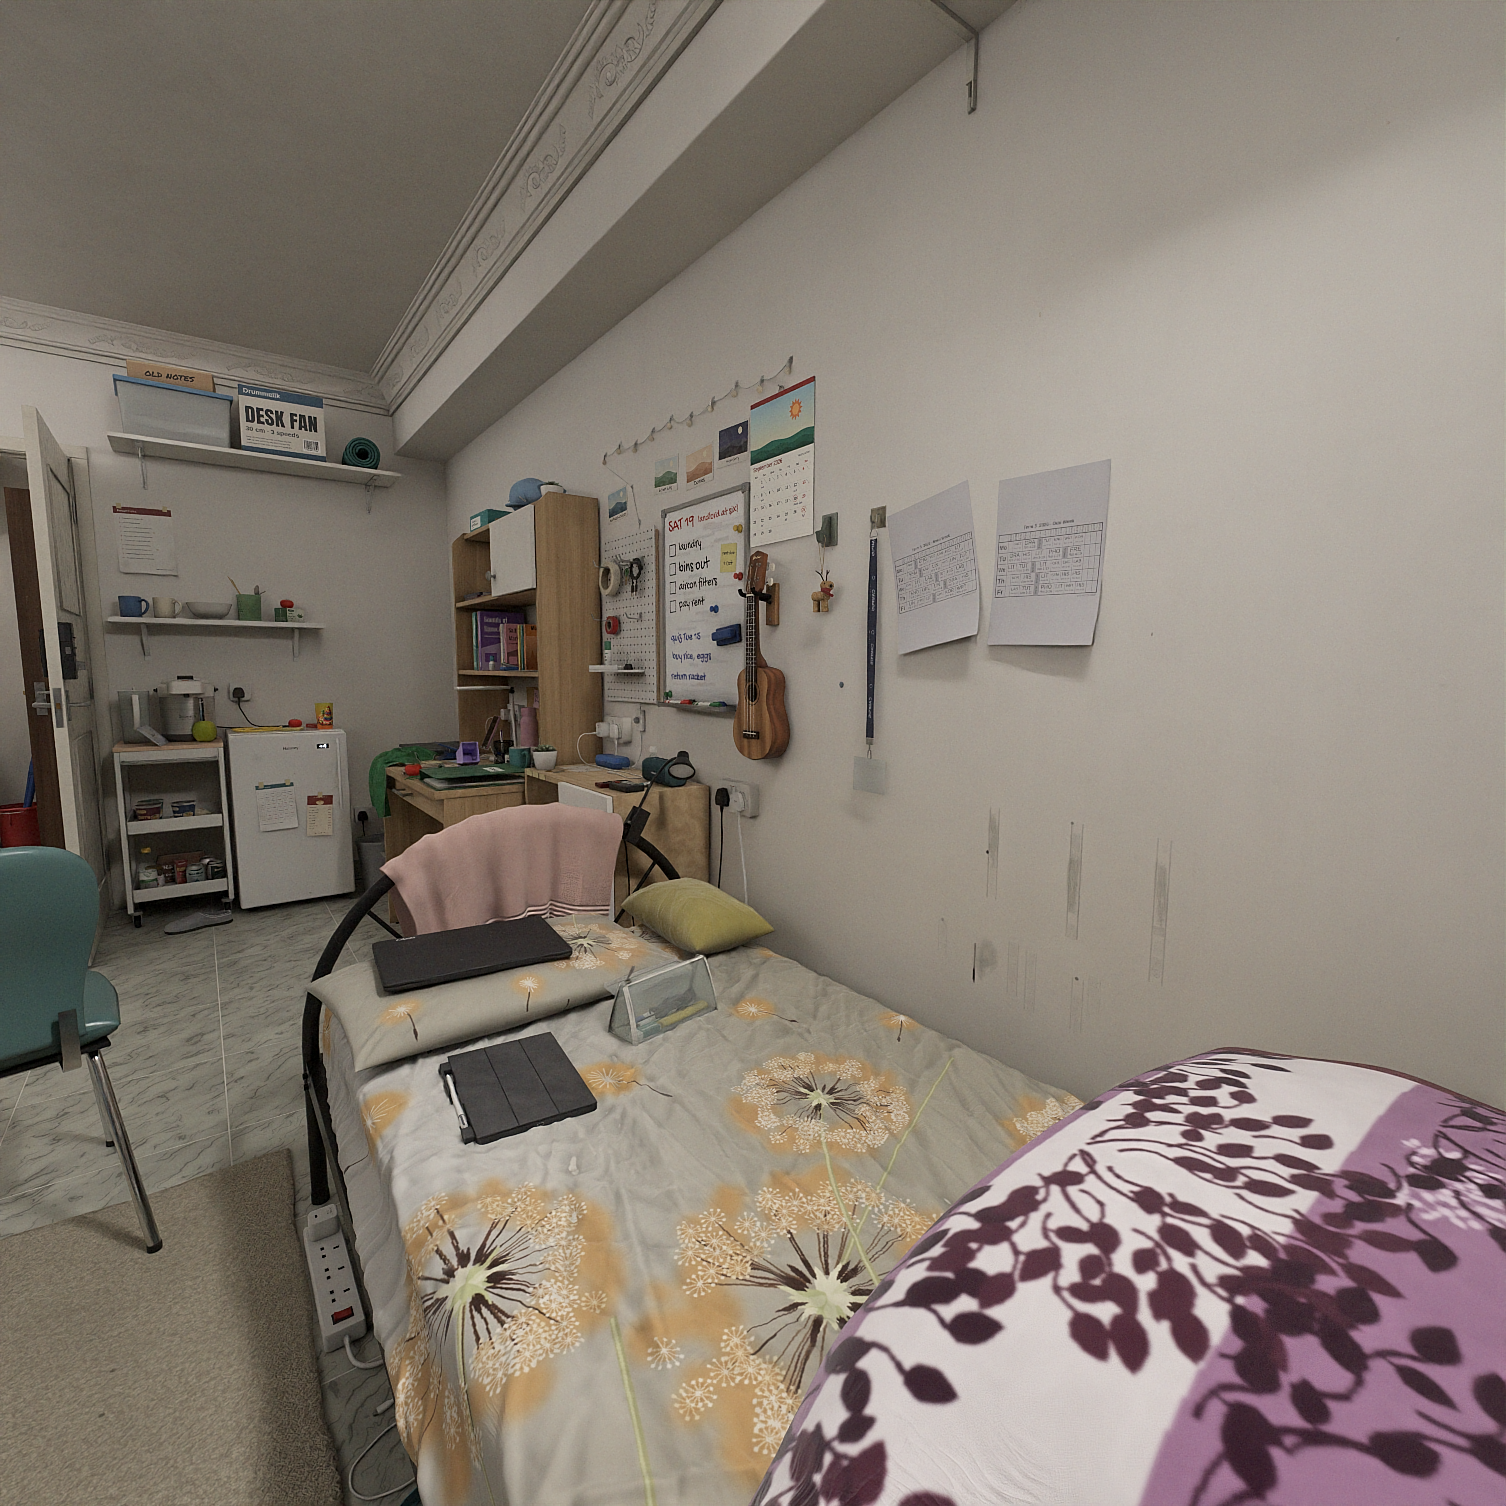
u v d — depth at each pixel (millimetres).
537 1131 1073
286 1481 1052
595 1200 934
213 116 2049
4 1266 1428
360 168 2261
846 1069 1238
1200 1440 402
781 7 1375
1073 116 1220
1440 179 876
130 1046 2268
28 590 3976
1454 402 879
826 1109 1125
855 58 1407
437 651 4282
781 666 1915
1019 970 1405
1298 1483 378
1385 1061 970
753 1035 1351
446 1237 870
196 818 3344
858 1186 962
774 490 1886
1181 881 1160
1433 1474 376
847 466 1681
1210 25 1055
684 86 1640
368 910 1612
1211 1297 480
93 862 3112
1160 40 1108
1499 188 838
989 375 1375
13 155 2208
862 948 1742
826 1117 1106
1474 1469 379
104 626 3419
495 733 3541
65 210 2474
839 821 1777
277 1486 1046
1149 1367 444
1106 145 1180
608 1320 766
